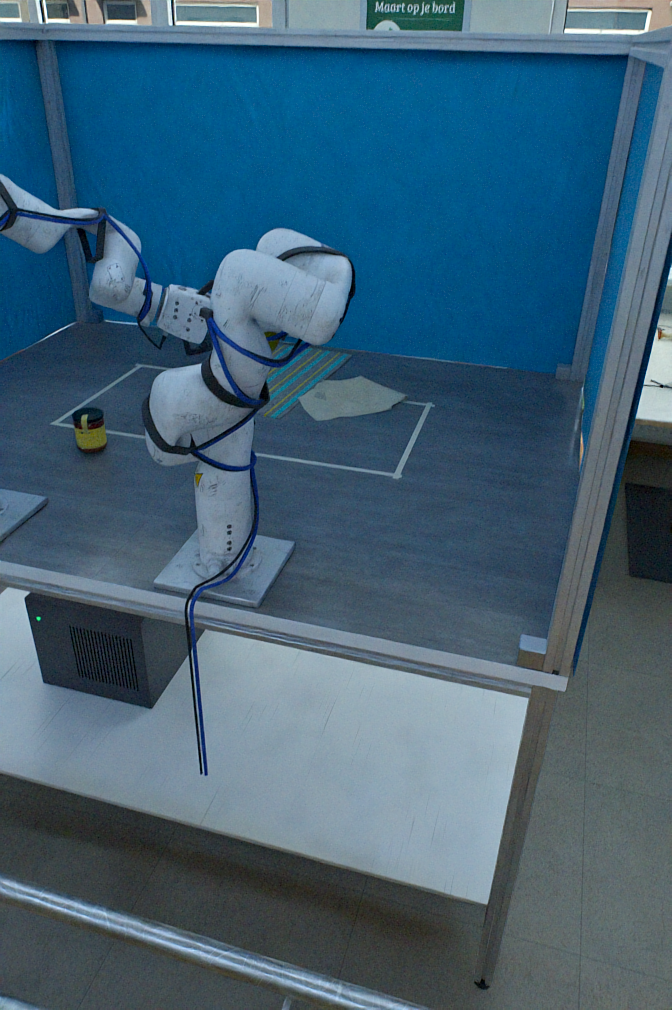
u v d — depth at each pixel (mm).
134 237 1499
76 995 1650
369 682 2141
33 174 2303
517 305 2234
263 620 1319
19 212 1262
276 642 1350
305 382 2189
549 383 2231
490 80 1980
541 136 2010
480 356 2333
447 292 2273
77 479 1698
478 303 2259
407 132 2092
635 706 2403
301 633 1309
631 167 1787
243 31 2044
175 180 2332
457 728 2005
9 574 1443
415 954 1738
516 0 3124
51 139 2336
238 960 876
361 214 2230
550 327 2232
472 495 1672
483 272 2213
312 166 2203
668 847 1983
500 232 2148
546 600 1363
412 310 2326
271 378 2210
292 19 3386
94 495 1641
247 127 2202
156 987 1667
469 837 1731
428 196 2157
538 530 1558
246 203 2307
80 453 1803
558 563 1460
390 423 1977
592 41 1844
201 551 1383
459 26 3214
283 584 1387
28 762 1884
